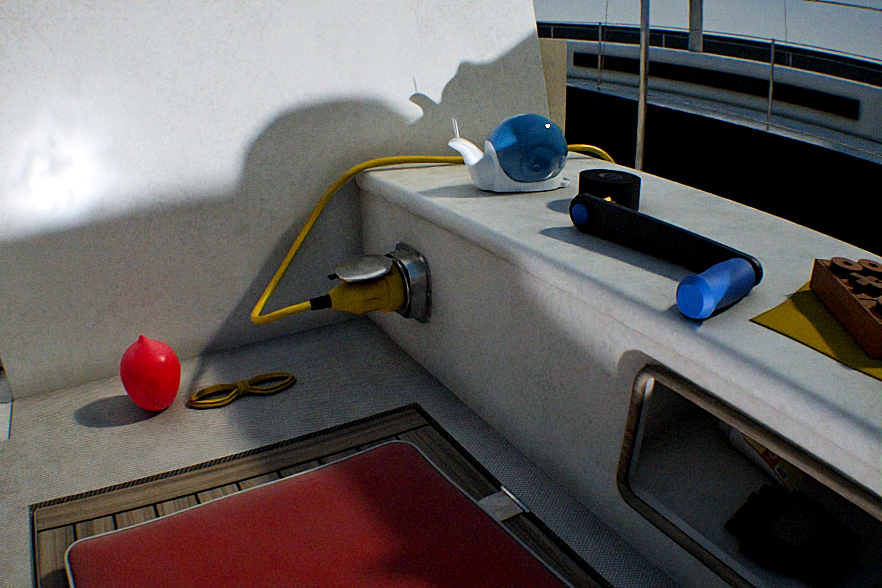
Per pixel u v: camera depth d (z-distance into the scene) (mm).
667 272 570
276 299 989
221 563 501
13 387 812
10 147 702
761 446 615
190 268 901
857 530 509
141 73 762
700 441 678
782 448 400
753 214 762
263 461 721
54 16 668
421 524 553
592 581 545
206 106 827
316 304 825
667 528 524
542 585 485
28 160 723
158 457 718
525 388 703
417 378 894
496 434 770
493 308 727
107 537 523
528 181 821
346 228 1005
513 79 1052
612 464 592
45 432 749
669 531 522
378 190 903
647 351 524
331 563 508
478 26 983
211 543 523
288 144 908
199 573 488
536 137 795
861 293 442
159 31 752
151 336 905
